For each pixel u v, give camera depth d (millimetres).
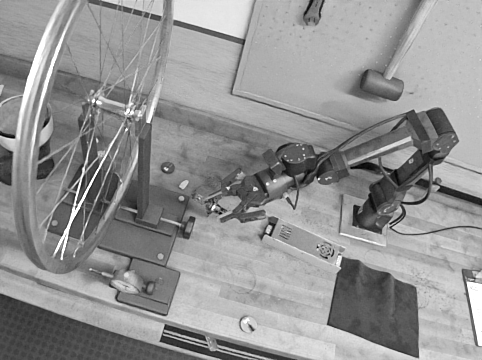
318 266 1103
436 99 1036
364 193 1292
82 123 784
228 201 1173
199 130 1310
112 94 1268
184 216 1116
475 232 1291
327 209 1226
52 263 632
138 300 933
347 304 1051
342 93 1092
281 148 900
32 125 463
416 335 1033
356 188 1298
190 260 1043
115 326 1558
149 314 942
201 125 1294
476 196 1292
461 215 1323
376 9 889
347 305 1050
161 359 1702
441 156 935
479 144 1114
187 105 1270
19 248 964
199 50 1102
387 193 1081
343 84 1069
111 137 1224
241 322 964
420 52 945
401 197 1064
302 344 969
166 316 946
